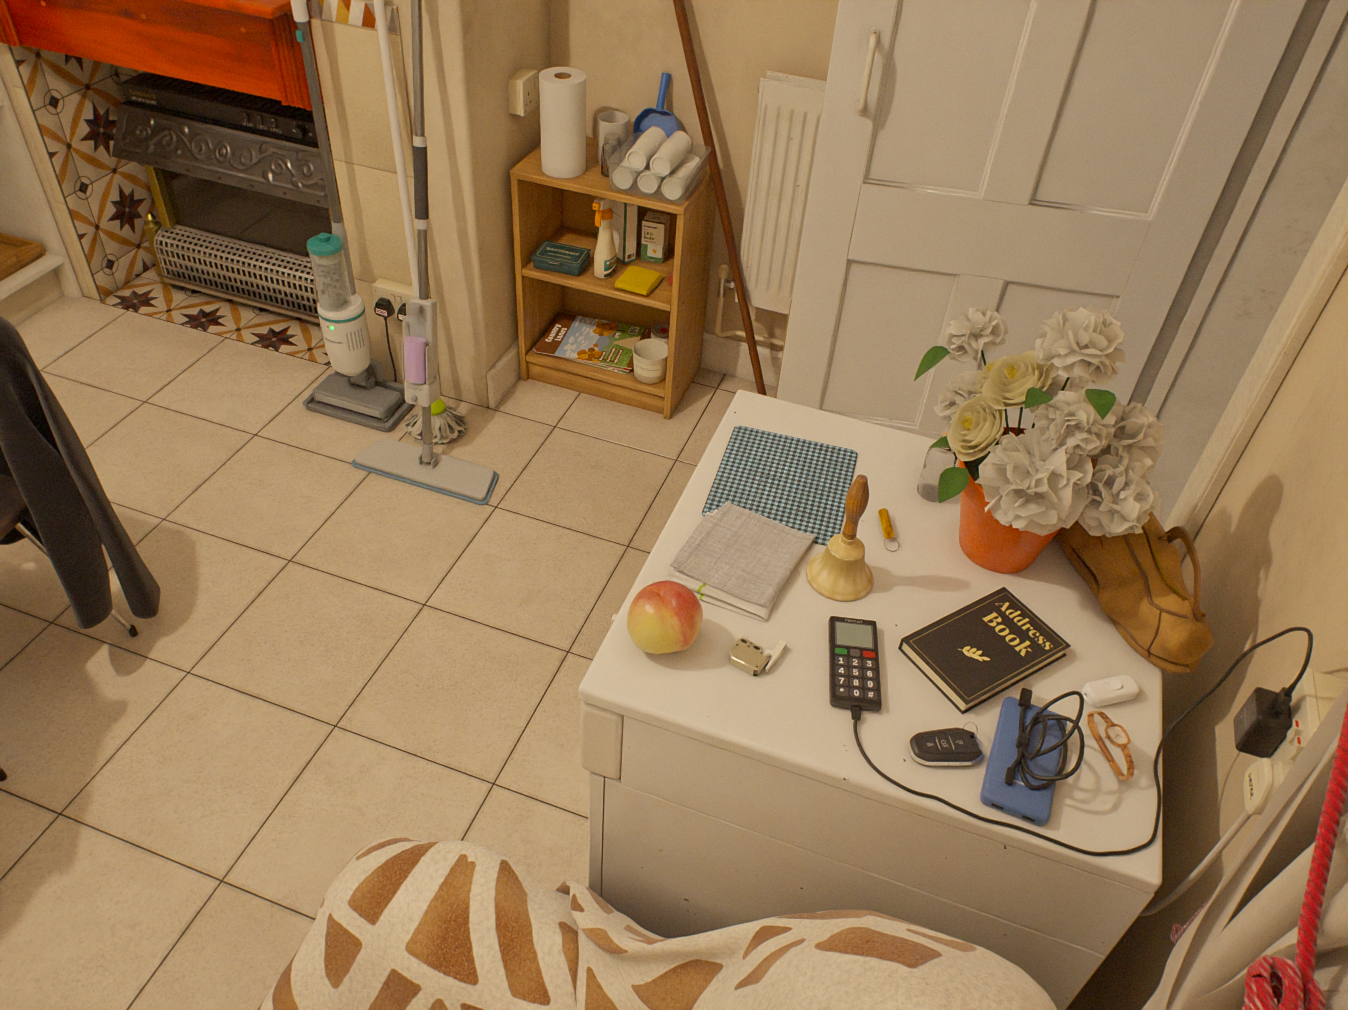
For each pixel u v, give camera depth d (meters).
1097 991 1.383
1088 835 1.014
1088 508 1.116
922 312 2.331
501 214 2.630
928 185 2.136
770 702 1.111
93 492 1.888
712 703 1.106
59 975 1.696
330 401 2.802
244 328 3.096
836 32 1.959
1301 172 2.002
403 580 2.384
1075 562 1.273
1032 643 1.169
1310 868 0.523
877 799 1.051
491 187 2.537
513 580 2.404
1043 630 1.185
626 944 1.135
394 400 2.794
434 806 1.961
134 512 2.500
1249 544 1.289
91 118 2.952
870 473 1.405
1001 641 1.169
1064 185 2.087
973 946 0.955
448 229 2.543
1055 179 2.082
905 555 1.291
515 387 2.959
